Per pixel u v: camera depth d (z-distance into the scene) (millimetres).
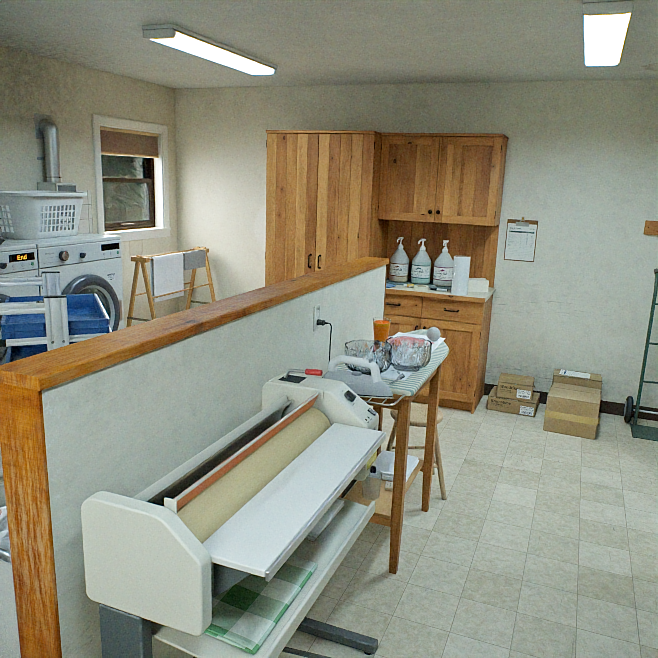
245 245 5744
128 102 5158
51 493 1416
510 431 4427
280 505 1544
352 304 3193
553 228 4735
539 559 2907
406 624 2445
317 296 2747
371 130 5102
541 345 4940
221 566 1358
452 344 4681
